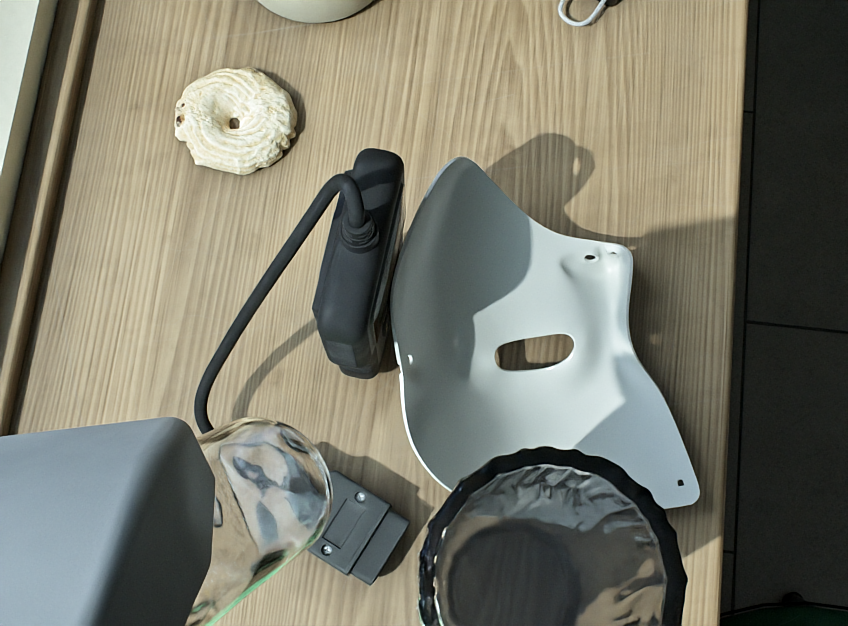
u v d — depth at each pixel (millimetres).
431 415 505
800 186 1566
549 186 588
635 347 566
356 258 441
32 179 578
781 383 1497
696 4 614
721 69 604
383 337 534
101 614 165
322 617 534
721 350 566
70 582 169
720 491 549
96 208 584
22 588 171
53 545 178
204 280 575
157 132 595
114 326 569
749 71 1609
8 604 169
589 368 549
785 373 1500
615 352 552
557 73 604
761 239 1547
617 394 553
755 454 1473
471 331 540
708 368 564
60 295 573
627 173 589
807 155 1577
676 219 583
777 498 1459
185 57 606
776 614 791
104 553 173
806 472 1468
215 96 588
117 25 611
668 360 565
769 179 1569
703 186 588
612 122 597
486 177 531
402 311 502
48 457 212
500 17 612
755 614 794
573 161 591
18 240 570
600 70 604
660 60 605
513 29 610
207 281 575
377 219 445
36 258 569
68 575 171
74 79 594
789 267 1537
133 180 588
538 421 551
